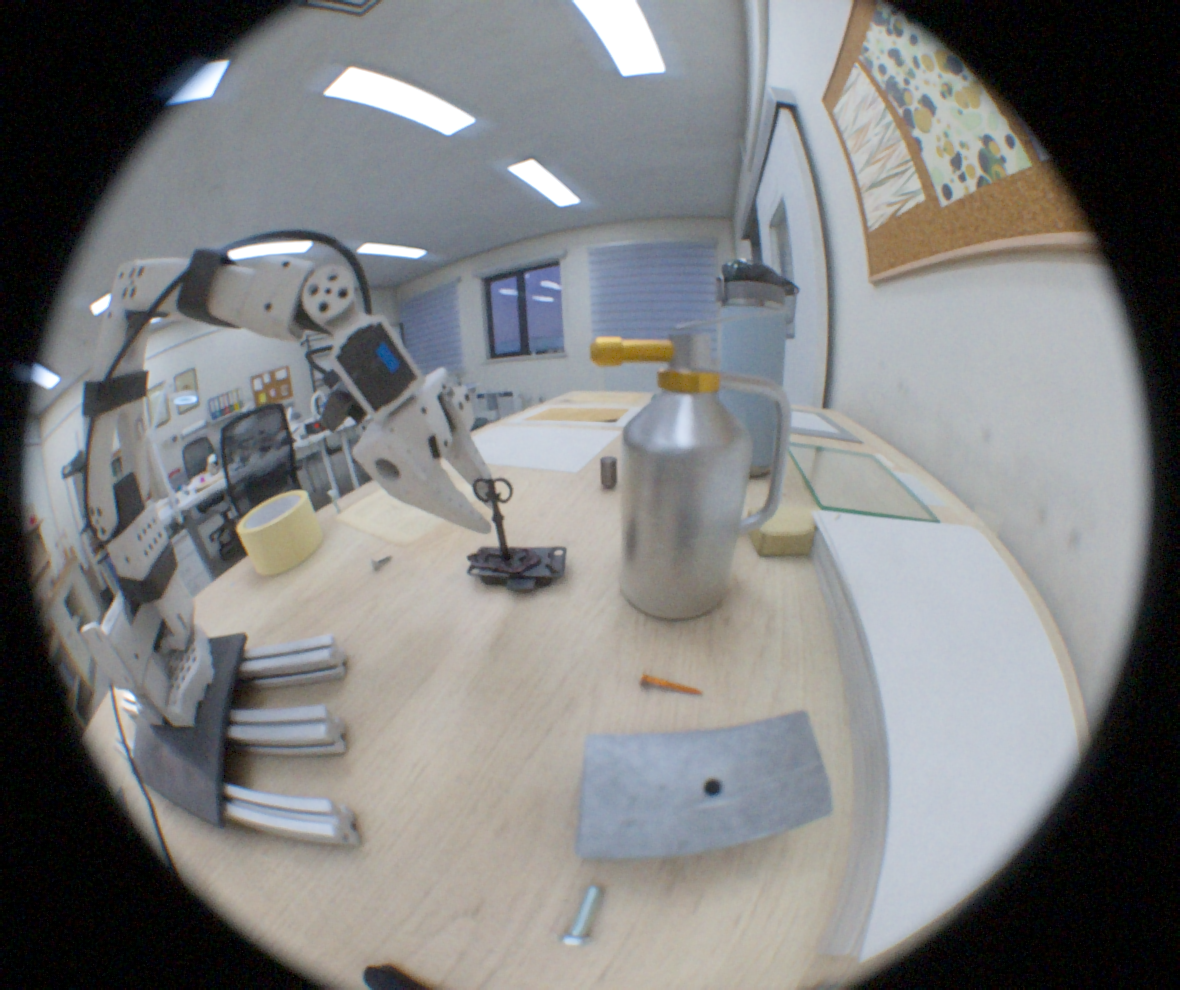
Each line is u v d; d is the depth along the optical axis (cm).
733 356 31.1
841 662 12.0
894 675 7.7
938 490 27.9
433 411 14.4
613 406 78.5
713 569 15.9
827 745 8.2
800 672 12.5
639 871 5.1
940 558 12.9
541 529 27.8
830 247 63.9
